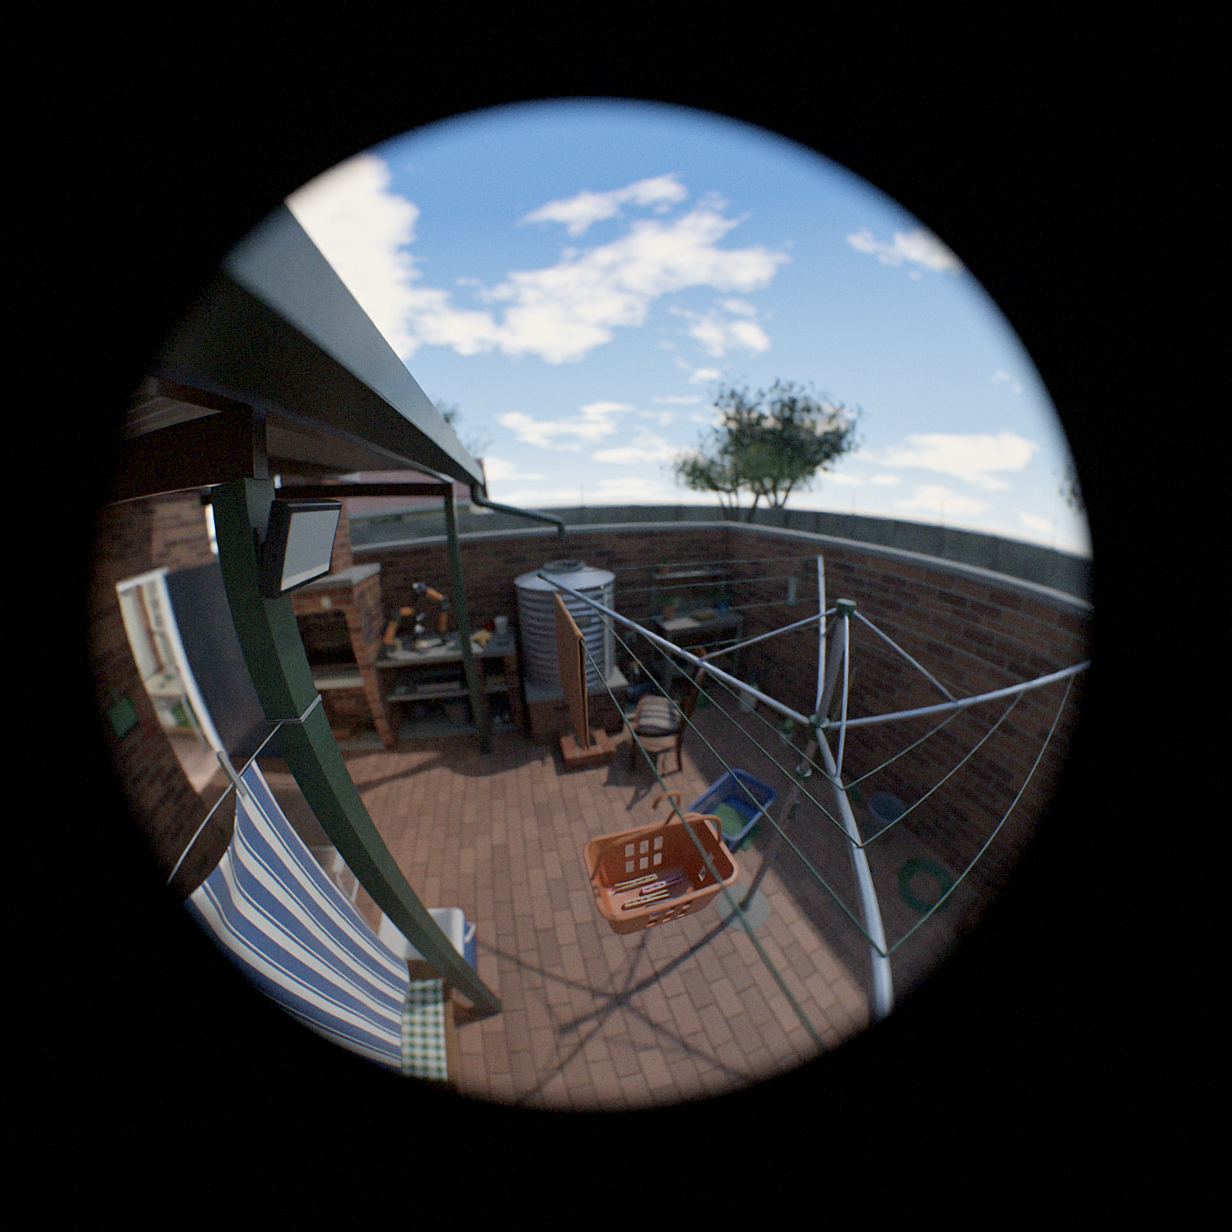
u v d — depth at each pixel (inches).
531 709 116.47
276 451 41.40
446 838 80.35
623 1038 33.85
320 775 18.89
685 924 56.74
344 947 14.75
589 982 45.58
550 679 117.01
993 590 46.90
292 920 11.34
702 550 152.24
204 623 81.53
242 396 12.17
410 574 126.72
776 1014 32.94
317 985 10.04
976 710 50.61
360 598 100.54
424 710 126.21
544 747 120.69
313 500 16.11
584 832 84.44
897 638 74.62
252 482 14.01
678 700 147.26
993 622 47.21
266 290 4.65
